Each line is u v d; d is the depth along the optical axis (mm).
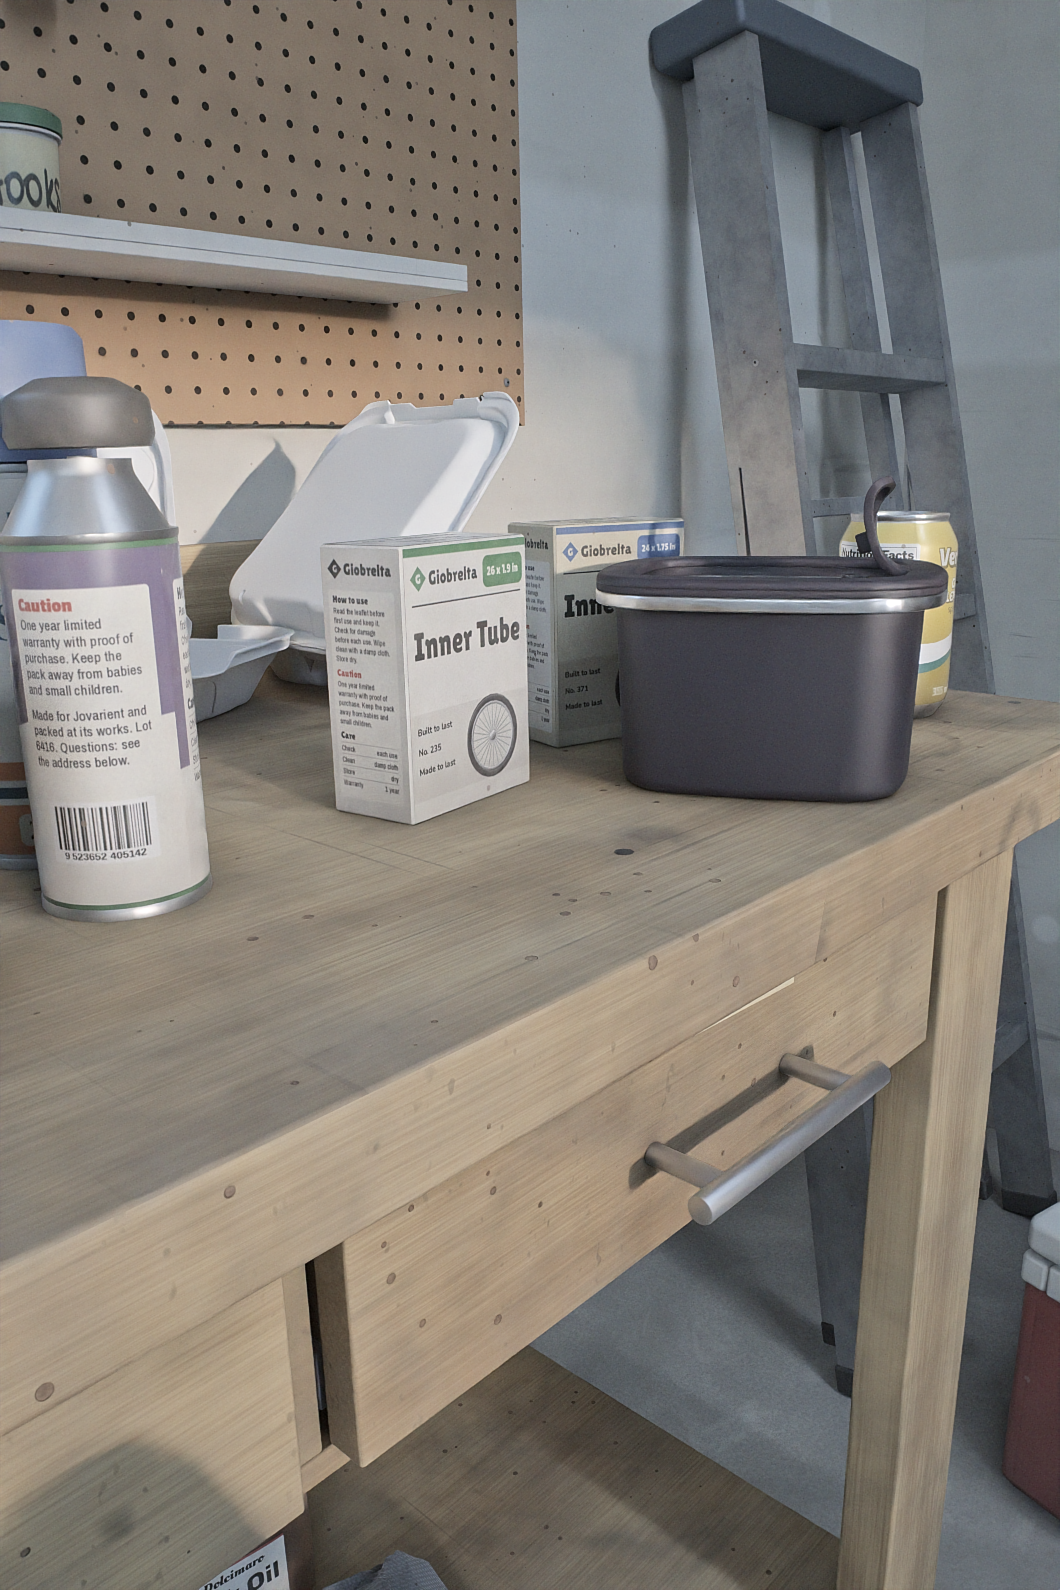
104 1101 291
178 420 910
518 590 545
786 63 1269
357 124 978
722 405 1310
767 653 512
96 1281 245
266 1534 366
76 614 379
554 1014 341
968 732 659
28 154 718
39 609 379
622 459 1329
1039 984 1832
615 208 1251
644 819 511
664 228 1314
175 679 404
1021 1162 1686
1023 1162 1684
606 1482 998
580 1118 448
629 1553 930
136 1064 309
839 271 1585
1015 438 1683
